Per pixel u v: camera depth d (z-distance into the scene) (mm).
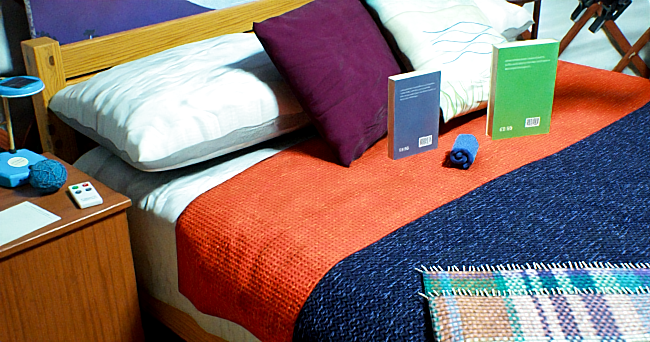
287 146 1918
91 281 1655
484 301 1277
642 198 1615
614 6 1811
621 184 1673
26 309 1564
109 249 1663
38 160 1758
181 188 1735
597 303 1269
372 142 1857
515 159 1809
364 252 1431
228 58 1921
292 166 1795
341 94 1796
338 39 1858
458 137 1801
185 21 2177
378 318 1298
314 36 1815
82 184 1681
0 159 1738
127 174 1831
